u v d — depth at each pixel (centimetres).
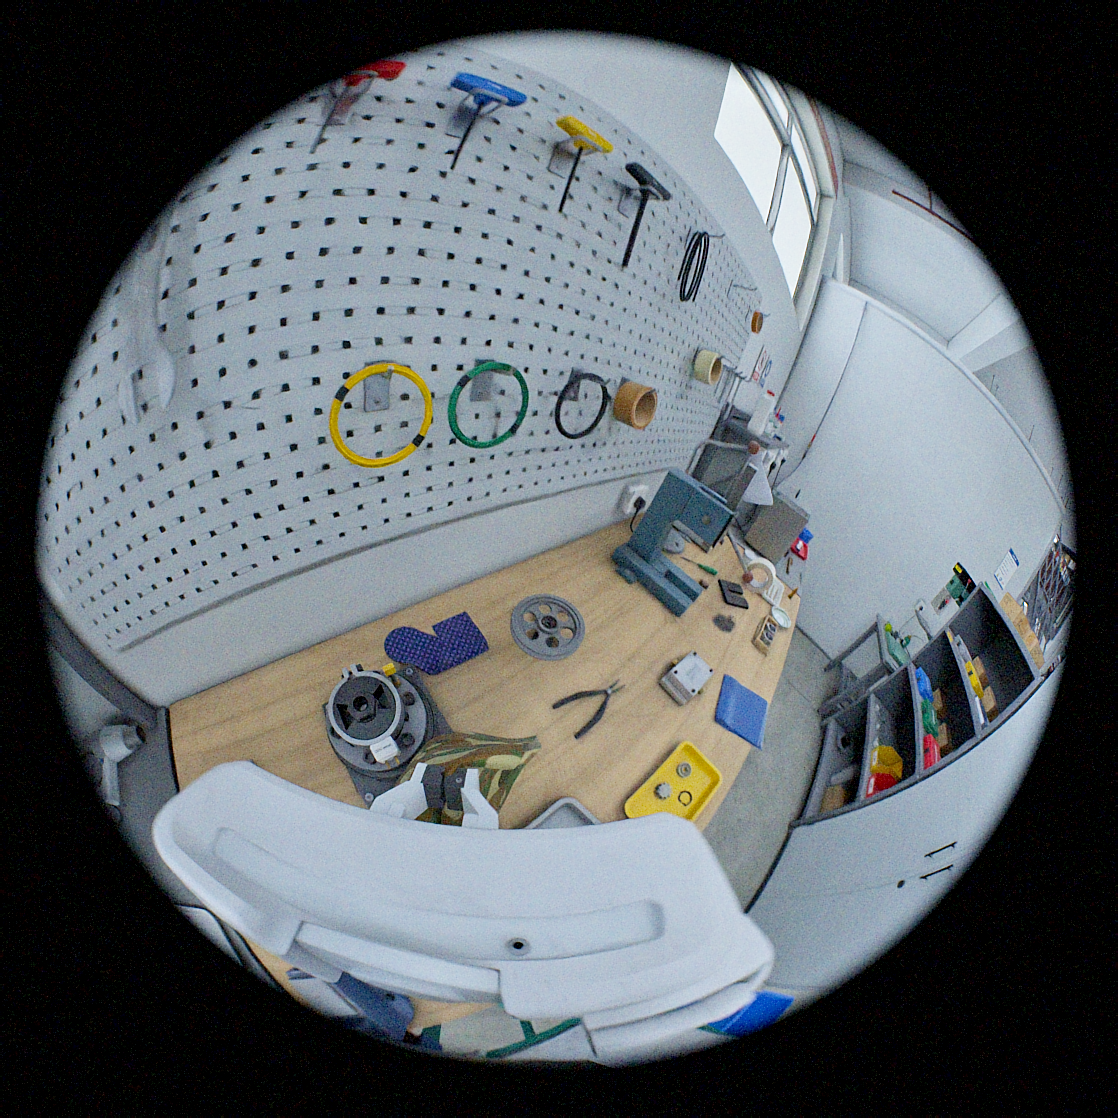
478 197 17.1
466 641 57.1
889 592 137.0
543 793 38.3
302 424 24.3
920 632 111.5
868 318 85.4
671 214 29.4
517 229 23.1
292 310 15.2
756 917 36.5
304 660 42.4
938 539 93.2
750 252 49.2
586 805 37.6
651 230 31.2
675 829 7.0
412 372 27.3
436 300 25.4
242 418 18.0
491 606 65.5
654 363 58.4
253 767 5.6
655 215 28.7
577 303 37.0
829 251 77.9
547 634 56.2
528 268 28.5
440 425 38.1
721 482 178.0
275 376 18.5
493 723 46.1
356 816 6.1
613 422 63.6
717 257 43.1
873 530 142.6
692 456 86.0
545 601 61.9
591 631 66.6
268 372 17.6
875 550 143.9
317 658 43.9
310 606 41.2
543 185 18.7
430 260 21.1
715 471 156.6
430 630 56.9
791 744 125.6
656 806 38.1
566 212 23.5
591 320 40.9
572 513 81.5
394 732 28.9
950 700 45.9
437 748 20.2
